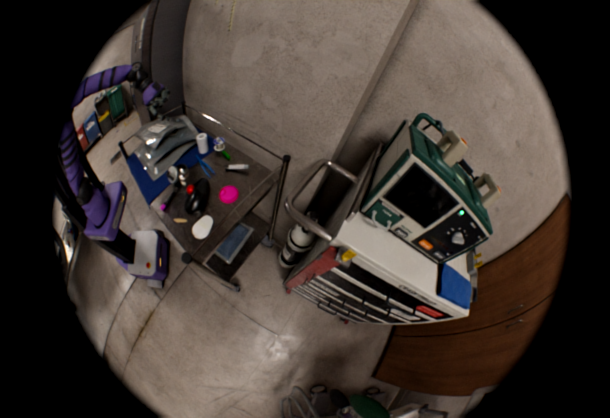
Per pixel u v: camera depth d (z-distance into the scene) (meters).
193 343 0.649
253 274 1.114
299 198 0.767
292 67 0.370
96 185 0.261
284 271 1.199
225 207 0.478
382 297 0.443
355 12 0.188
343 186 0.854
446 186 0.229
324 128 0.474
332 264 0.401
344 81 0.346
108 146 1.038
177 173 0.433
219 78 0.488
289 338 0.913
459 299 0.298
